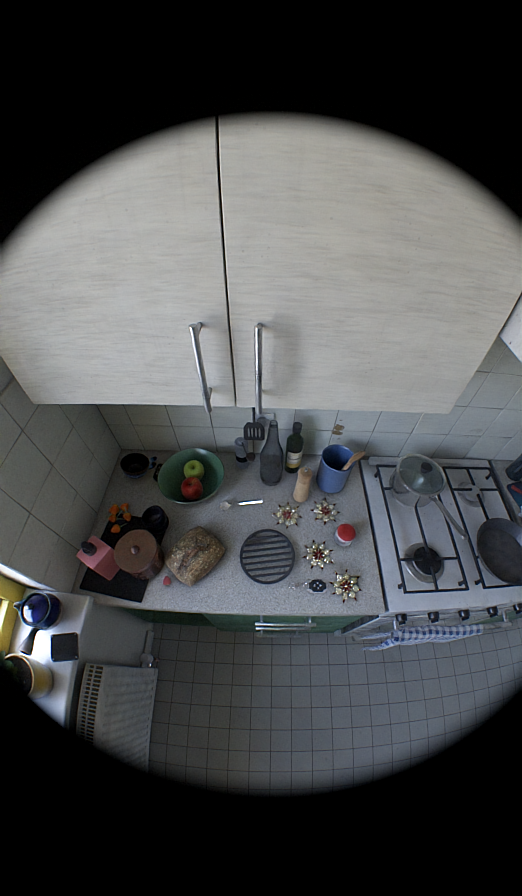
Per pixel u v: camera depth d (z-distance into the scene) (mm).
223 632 1592
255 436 1062
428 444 1162
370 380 530
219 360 501
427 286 392
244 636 1583
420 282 388
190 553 885
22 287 385
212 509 1064
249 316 438
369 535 1021
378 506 1098
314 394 558
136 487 1109
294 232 346
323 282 396
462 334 448
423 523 1059
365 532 1027
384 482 1163
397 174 287
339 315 434
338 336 462
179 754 1218
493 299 397
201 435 1138
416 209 316
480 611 961
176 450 1216
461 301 405
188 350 486
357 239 350
